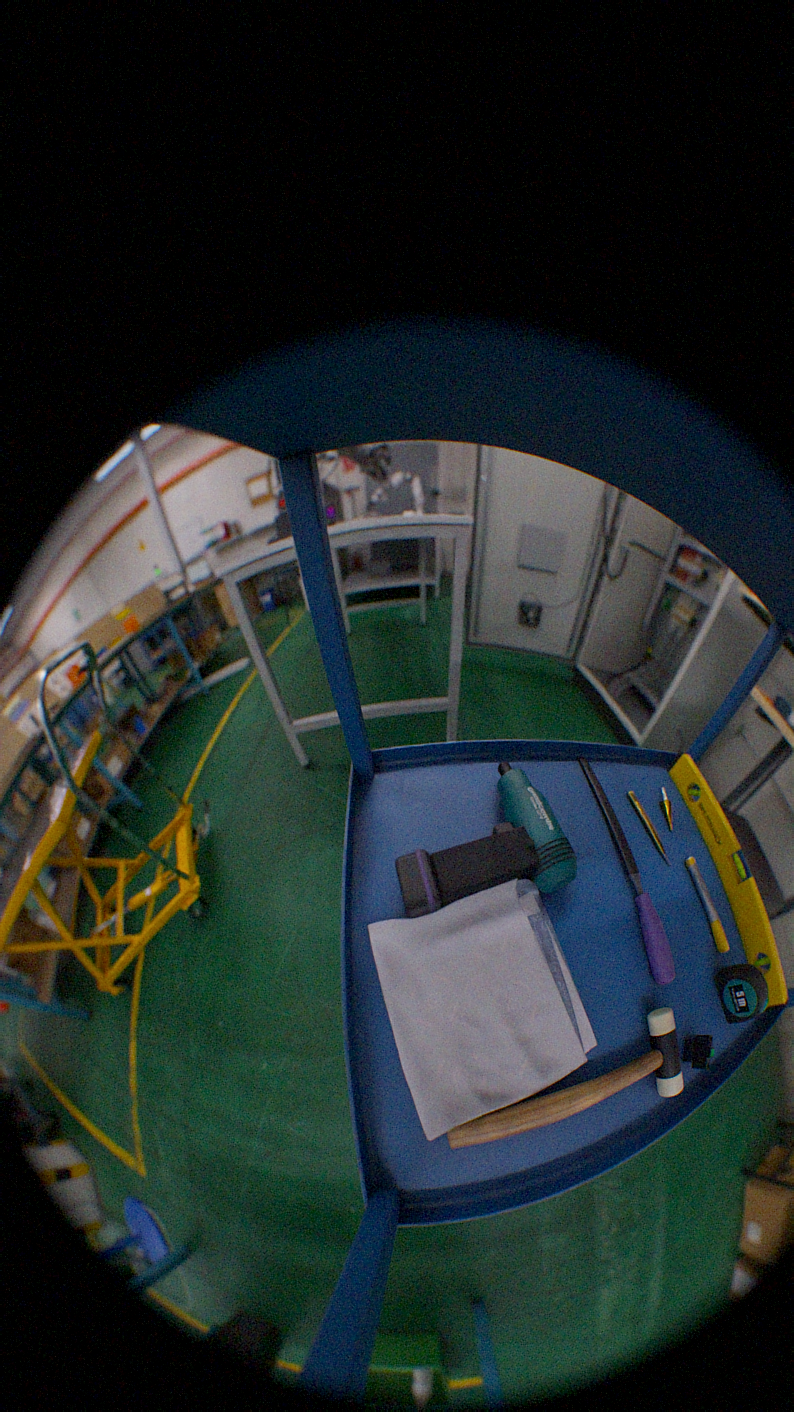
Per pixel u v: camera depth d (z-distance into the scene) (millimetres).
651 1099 174
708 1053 160
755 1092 401
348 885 268
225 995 640
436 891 230
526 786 283
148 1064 471
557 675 1483
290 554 388
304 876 831
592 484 485
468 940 255
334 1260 292
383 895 278
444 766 360
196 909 700
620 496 479
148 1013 556
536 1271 277
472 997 231
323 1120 515
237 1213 309
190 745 1218
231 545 1852
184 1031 562
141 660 2249
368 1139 172
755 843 470
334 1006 661
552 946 252
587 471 73
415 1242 352
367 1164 156
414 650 1570
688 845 315
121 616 666
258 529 1827
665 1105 168
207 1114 454
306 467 63
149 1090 427
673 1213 278
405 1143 173
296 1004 654
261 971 687
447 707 921
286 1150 456
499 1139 174
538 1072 197
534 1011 224
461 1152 170
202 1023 587
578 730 1207
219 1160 389
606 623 1120
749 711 621
